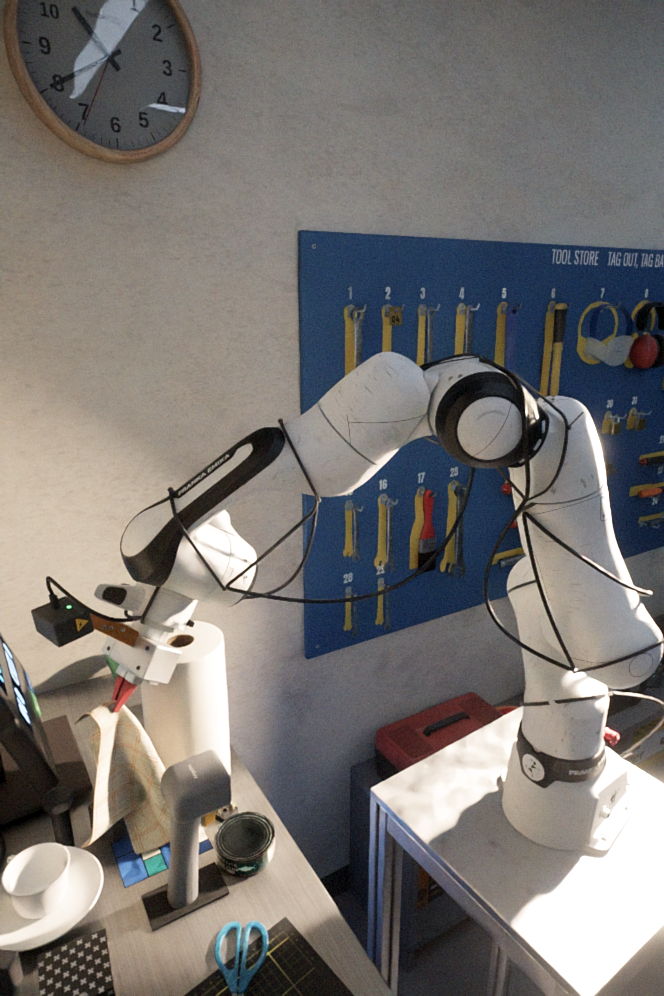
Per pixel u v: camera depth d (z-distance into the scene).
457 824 0.937
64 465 1.190
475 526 1.782
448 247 1.481
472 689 2.000
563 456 0.710
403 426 0.723
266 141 1.221
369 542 1.598
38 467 1.167
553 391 1.734
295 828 1.761
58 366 1.139
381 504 1.585
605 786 0.899
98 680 1.320
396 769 1.663
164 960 0.768
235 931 0.802
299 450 0.725
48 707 1.234
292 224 1.292
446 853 0.889
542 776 0.884
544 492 0.728
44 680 1.281
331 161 1.298
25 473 1.159
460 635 1.901
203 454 1.326
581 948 0.761
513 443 0.663
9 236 1.049
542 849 0.896
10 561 1.186
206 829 0.954
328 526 1.519
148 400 1.237
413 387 0.707
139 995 0.730
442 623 1.846
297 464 0.726
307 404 1.401
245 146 1.203
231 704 1.535
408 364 0.718
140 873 0.881
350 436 0.716
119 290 1.157
